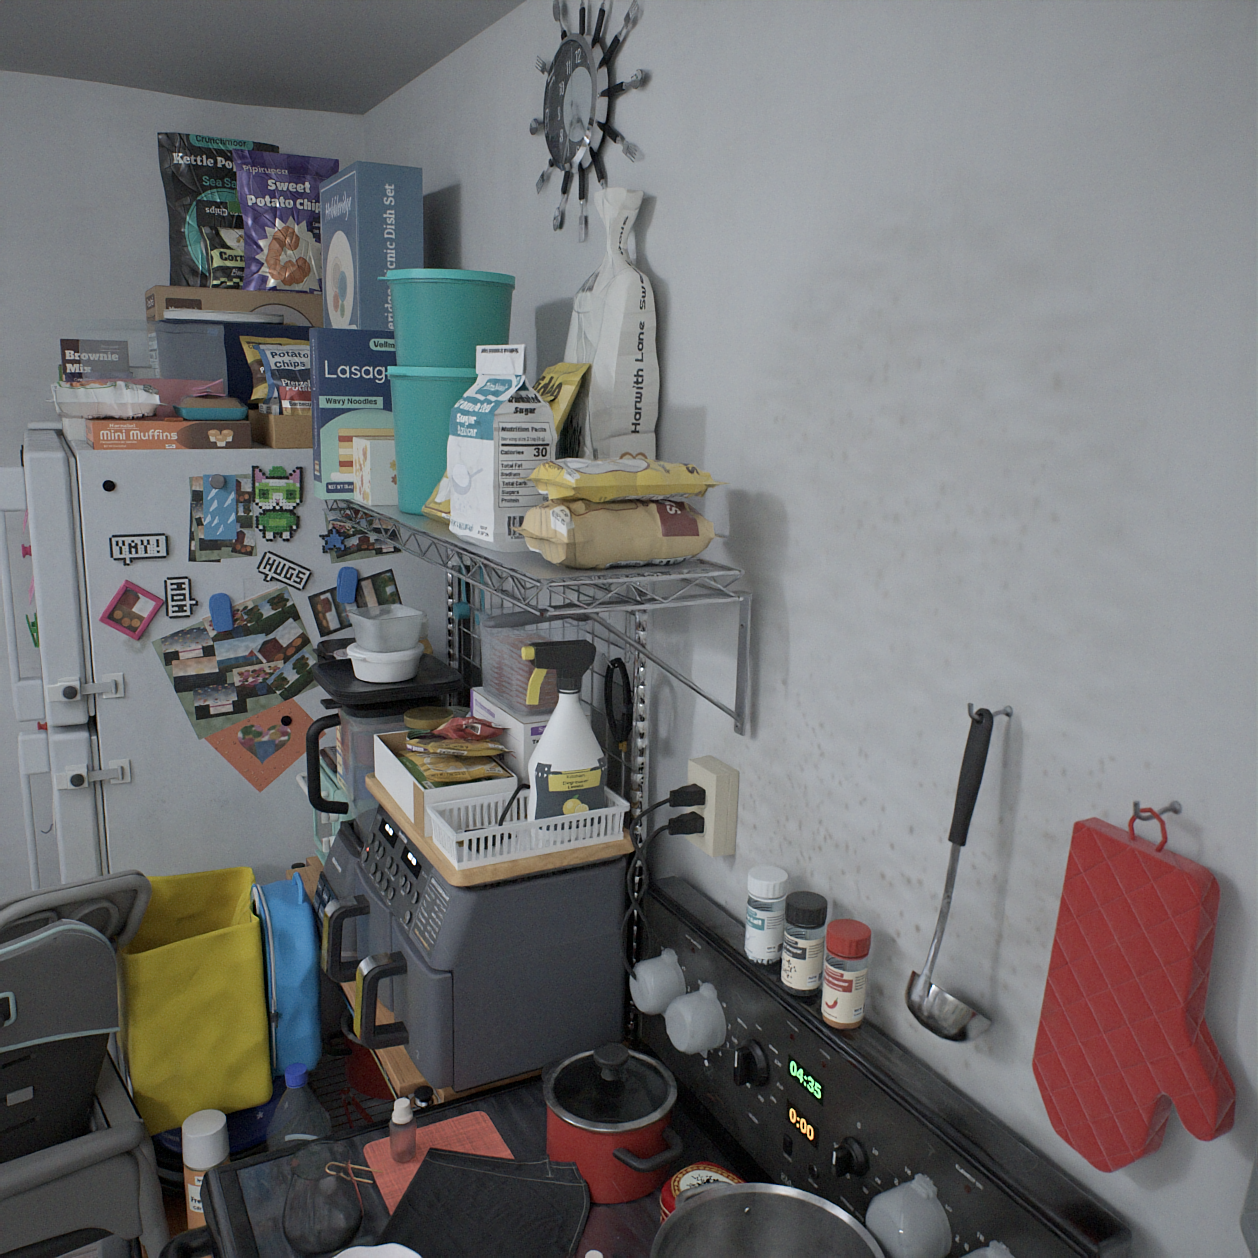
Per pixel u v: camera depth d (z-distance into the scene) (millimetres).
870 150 1134
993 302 1007
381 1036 1463
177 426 1926
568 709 1439
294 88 2440
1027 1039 1039
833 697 1259
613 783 1774
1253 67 779
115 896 1633
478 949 1407
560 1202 1282
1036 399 973
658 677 1616
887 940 1208
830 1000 1186
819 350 1232
